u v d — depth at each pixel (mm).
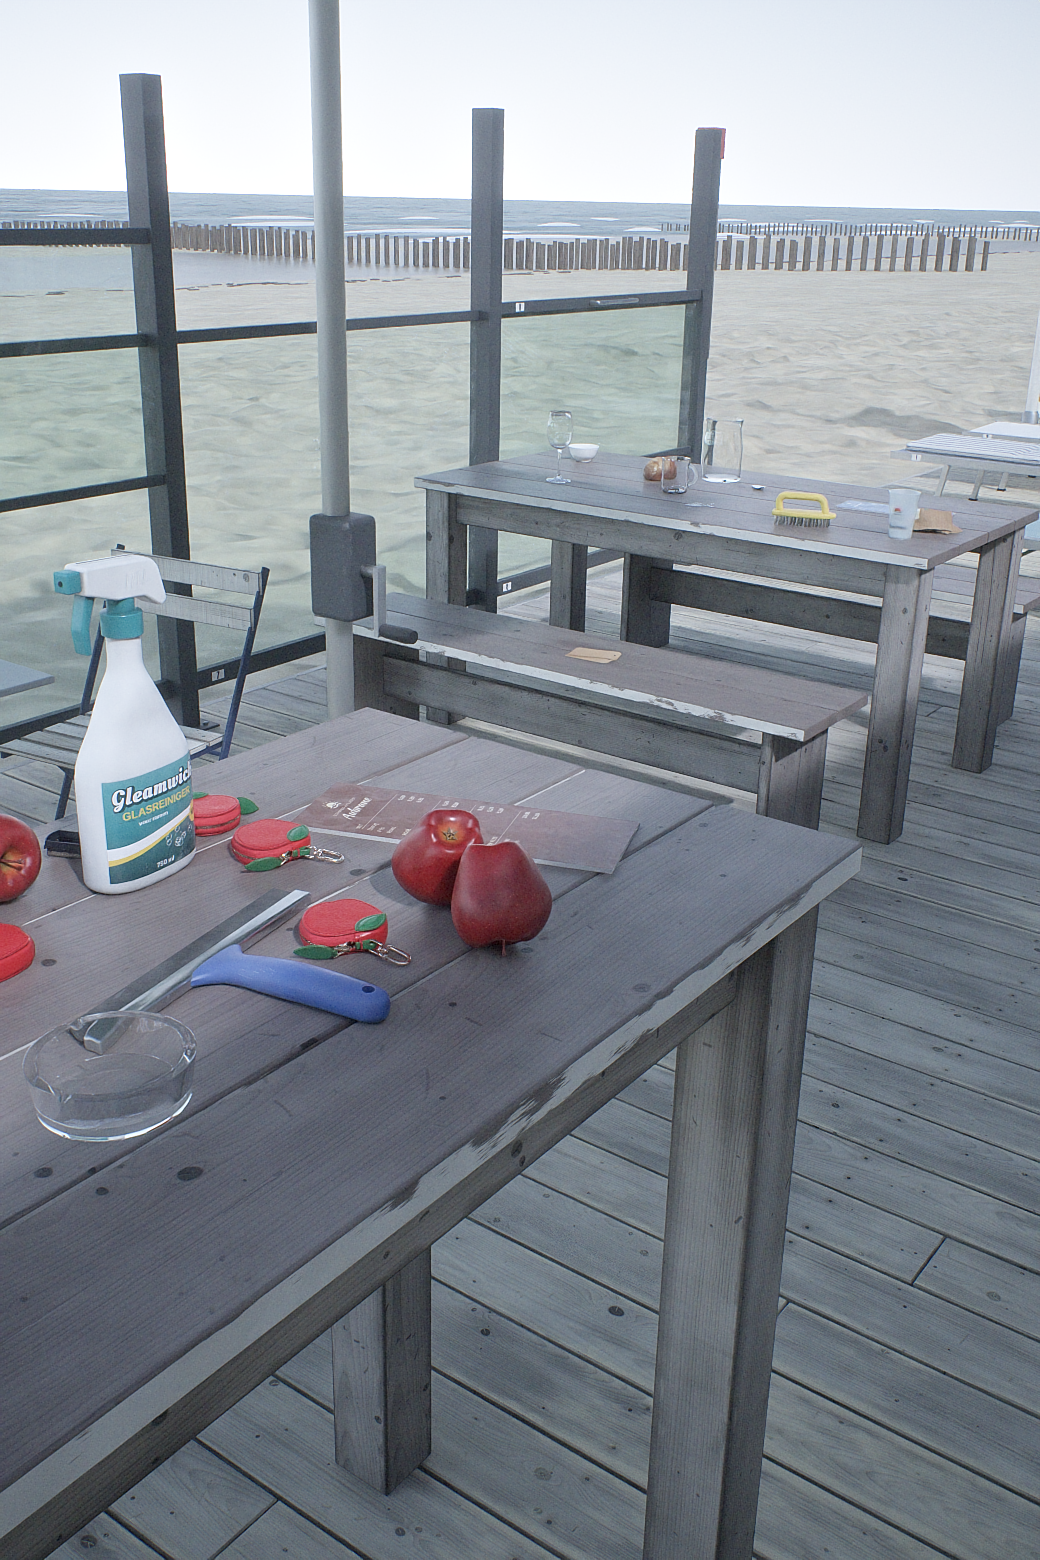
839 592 6335
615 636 5623
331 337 2444
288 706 4773
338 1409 1887
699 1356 1481
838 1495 1903
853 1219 2414
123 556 1160
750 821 1378
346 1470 1917
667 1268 1474
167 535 4303
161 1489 1883
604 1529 1840
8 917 1165
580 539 4175
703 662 3762
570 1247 2334
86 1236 812
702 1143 1401
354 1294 944
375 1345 1801
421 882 1166
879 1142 2614
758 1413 1546
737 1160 1382
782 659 5385
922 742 4577
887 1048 2907
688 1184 1426
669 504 4086
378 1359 1805
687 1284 1464
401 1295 1796
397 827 1338
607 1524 1847
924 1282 2276
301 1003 1043
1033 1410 2038
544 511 4222
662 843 1327
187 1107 929
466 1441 1966
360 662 4148
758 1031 1325
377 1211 843
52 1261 793
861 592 3713
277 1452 1942
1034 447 7936
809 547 3702
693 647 5506
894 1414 2026
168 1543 1808
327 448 2511
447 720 4627
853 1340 2157
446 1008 1049
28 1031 1008
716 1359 1469
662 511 3991
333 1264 820
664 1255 1471
